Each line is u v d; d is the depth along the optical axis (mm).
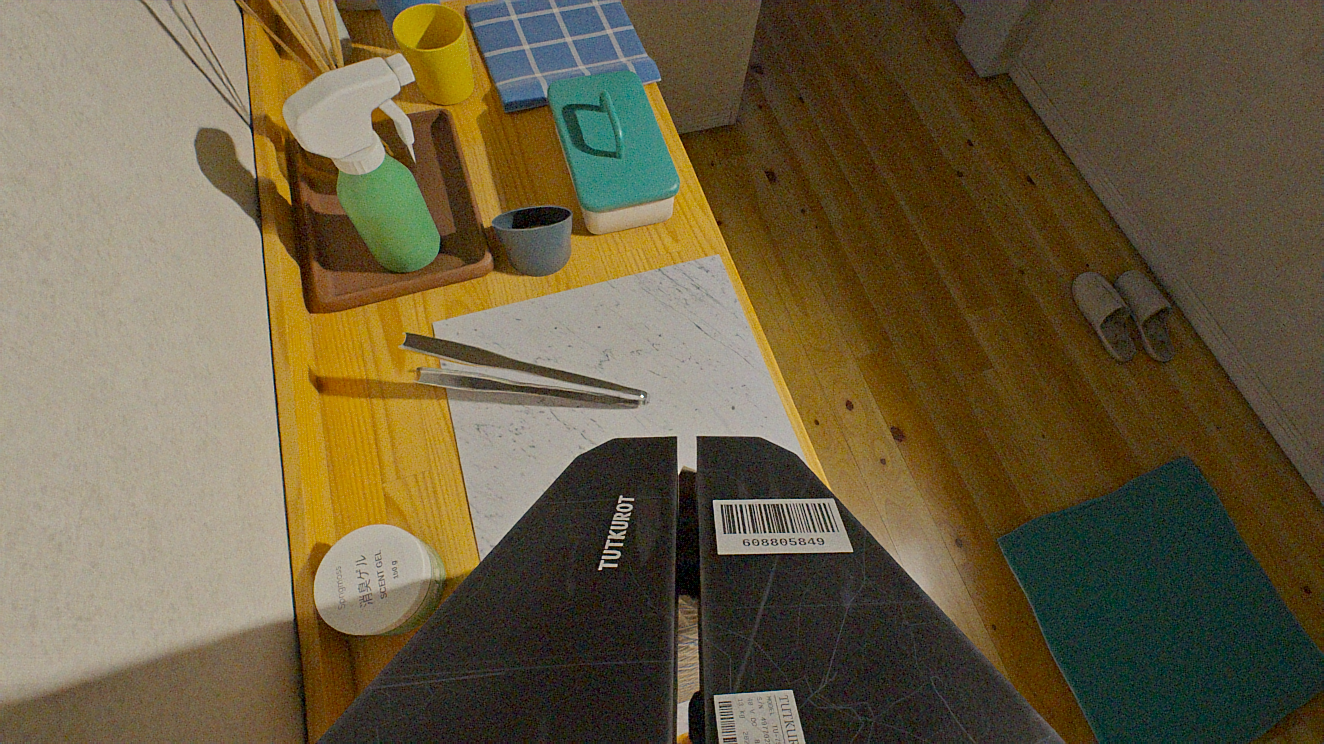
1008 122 1924
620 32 746
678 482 105
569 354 566
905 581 72
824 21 2032
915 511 1366
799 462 93
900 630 65
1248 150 1444
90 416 283
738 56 1590
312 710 392
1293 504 1474
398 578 419
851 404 1458
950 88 1961
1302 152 1349
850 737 55
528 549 76
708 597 69
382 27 715
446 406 535
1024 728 56
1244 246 1503
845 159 1785
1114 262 1731
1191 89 1524
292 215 581
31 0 320
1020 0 1785
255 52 614
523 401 543
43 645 229
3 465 233
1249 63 1398
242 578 367
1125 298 1652
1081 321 1633
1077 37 1769
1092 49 1736
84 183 323
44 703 224
